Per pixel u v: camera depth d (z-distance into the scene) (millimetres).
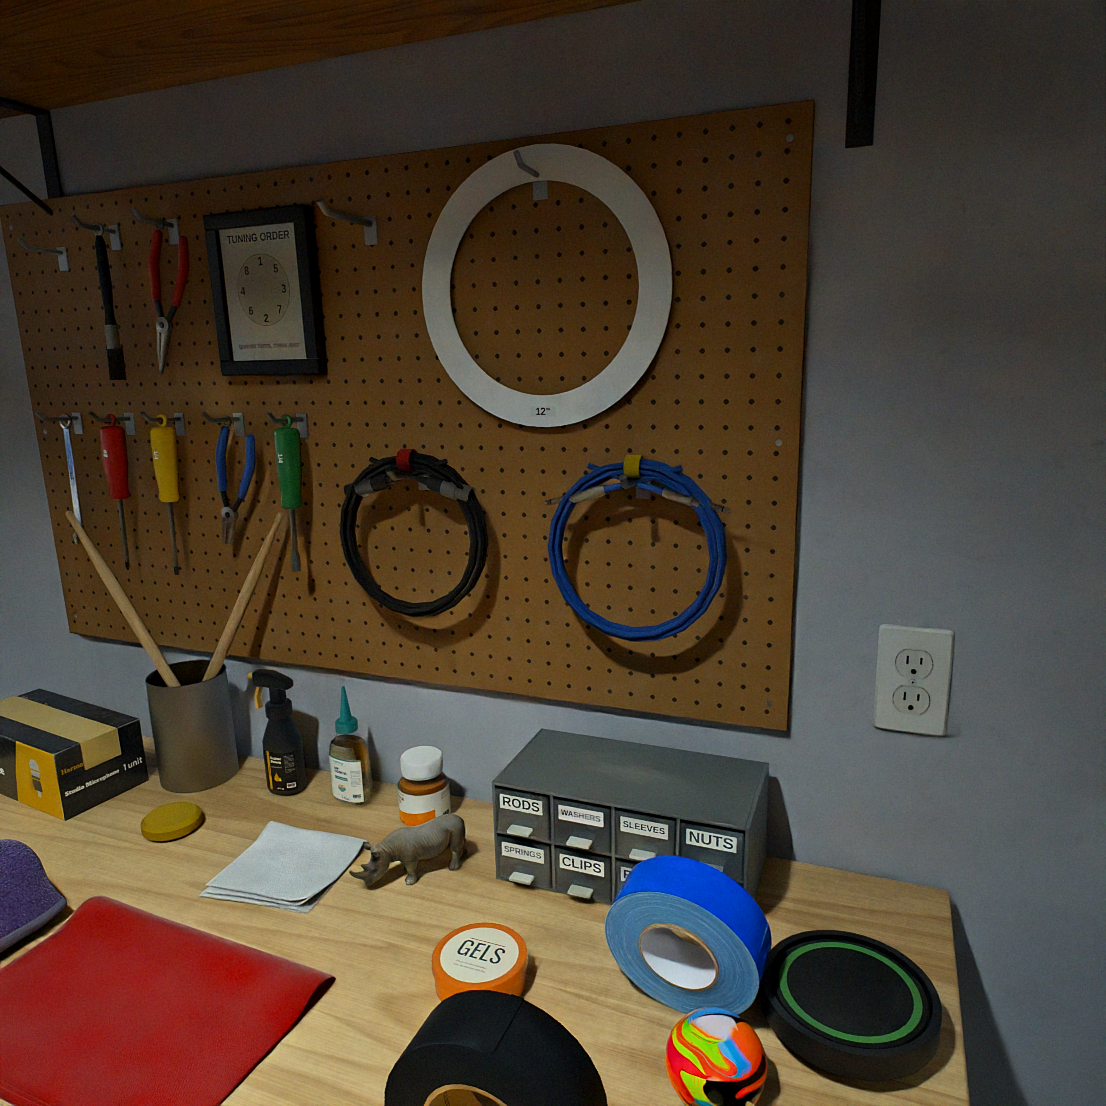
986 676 815
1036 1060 882
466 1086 514
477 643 1010
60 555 1249
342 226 951
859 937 738
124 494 1121
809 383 815
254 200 987
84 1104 625
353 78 919
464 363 922
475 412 942
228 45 876
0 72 940
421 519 1000
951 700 832
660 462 844
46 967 771
